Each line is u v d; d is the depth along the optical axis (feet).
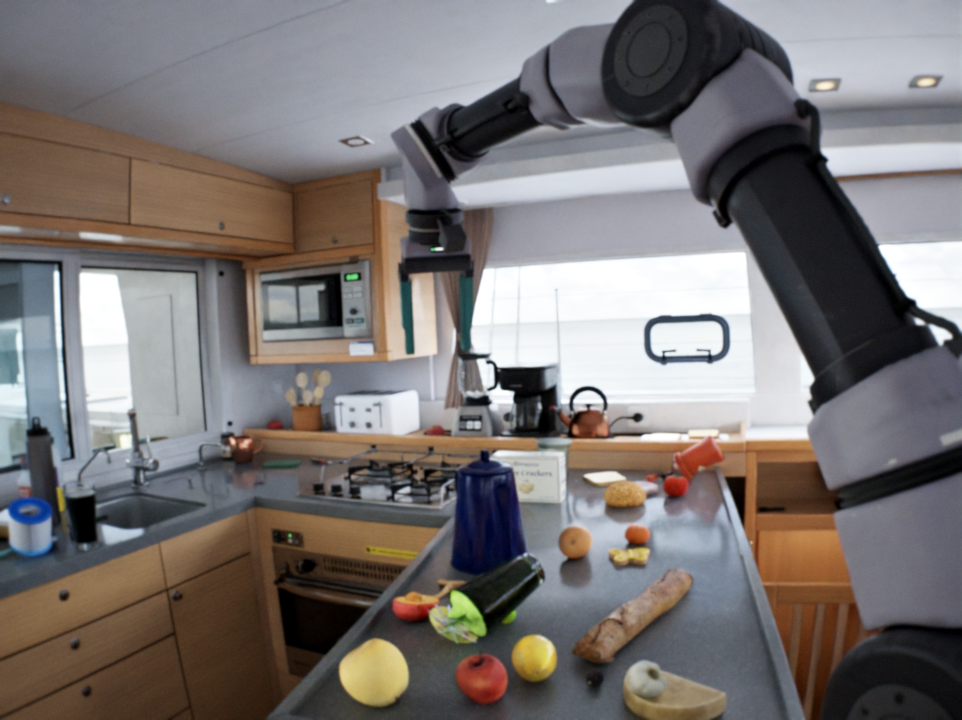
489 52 4.494
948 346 0.881
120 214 5.511
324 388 9.586
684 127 1.245
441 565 4.144
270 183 7.557
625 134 6.344
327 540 5.640
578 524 4.866
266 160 6.884
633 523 4.786
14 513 4.028
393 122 5.951
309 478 6.810
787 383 7.183
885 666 0.793
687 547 4.159
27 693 3.498
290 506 5.730
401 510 5.323
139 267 7.228
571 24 4.050
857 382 0.951
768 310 7.227
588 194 7.773
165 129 5.564
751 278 7.282
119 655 4.305
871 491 0.900
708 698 2.205
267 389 9.141
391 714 2.403
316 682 2.590
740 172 1.169
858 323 0.980
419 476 6.664
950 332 0.889
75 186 5.022
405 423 8.374
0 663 3.355
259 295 8.287
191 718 4.885
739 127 1.142
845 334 0.992
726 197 1.234
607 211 7.907
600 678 2.525
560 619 3.245
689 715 2.170
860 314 0.982
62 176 4.887
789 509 6.505
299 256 7.967
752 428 7.202
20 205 4.511
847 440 0.931
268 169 7.238
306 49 4.259
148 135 5.663
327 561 5.634
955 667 0.679
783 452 6.033
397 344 7.790
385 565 5.394
